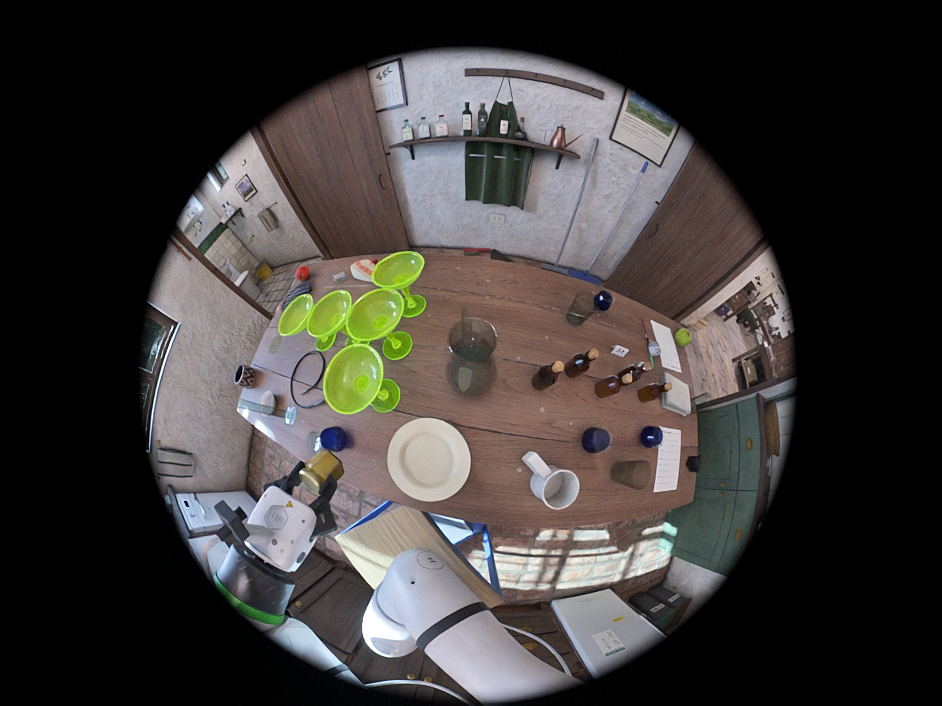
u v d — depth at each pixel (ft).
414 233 5.142
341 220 4.095
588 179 2.418
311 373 1.516
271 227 3.730
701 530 1.316
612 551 2.595
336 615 1.046
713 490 1.528
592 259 4.629
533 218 4.007
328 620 0.861
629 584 2.034
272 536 0.333
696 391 3.859
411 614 0.388
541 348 1.573
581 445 1.299
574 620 1.382
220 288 1.872
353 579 2.123
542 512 1.141
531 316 1.682
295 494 3.096
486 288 1.794
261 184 1.909
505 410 1.405
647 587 1.790
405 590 0.507
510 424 1.370
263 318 3.604
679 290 3.522
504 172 2.805
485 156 2.468
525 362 1.532
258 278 5.994
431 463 1.266
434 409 1.412
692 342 4.552
